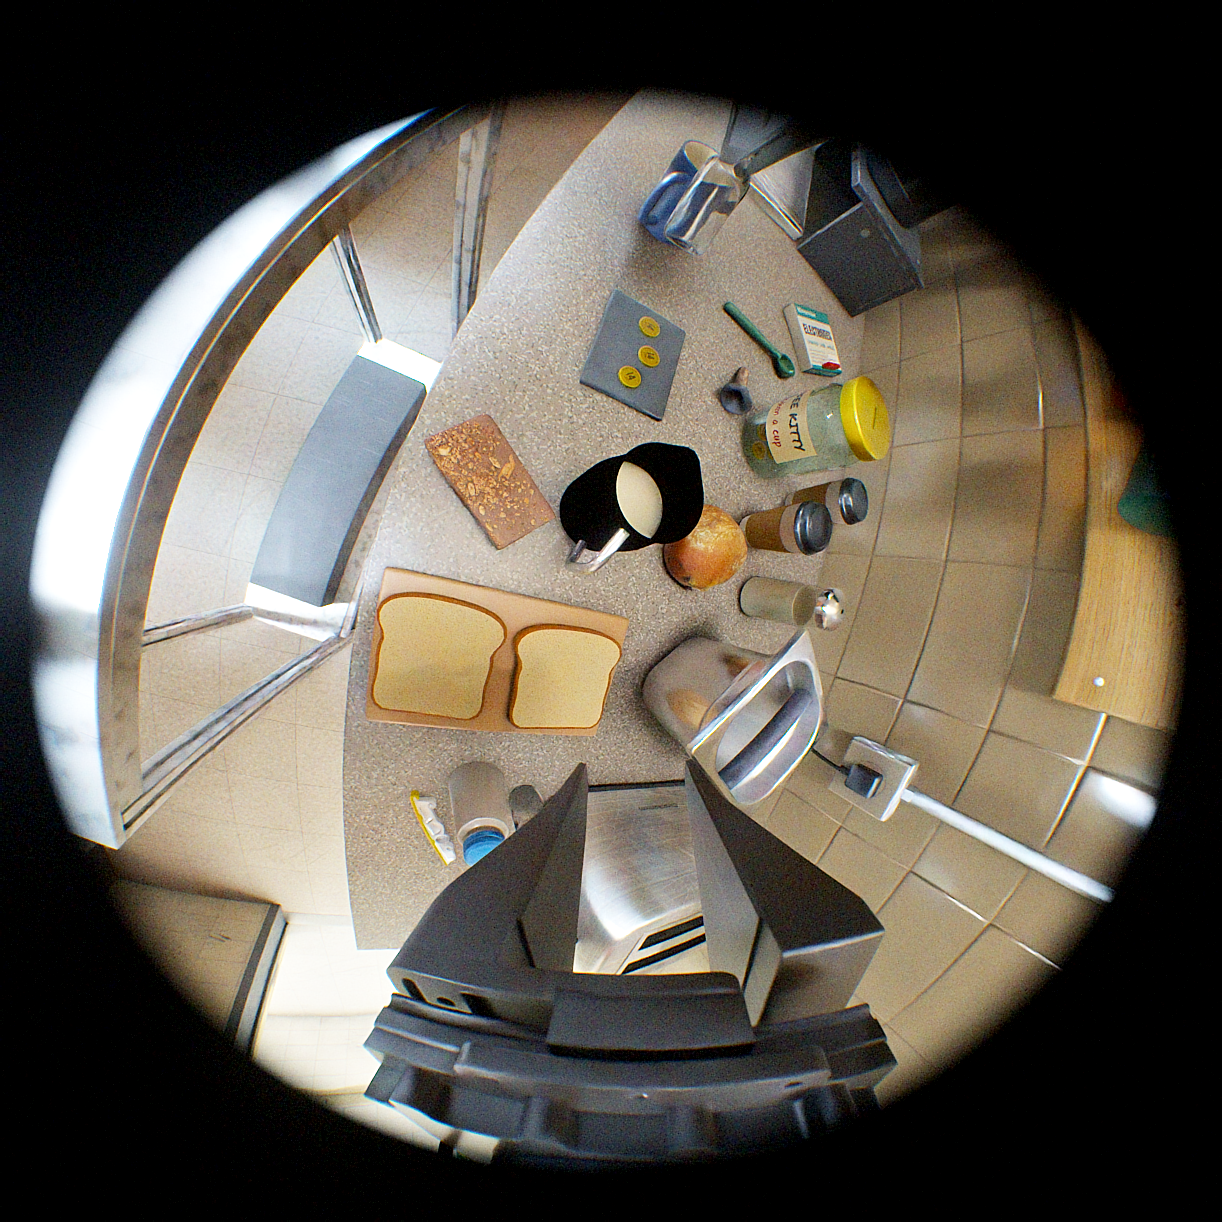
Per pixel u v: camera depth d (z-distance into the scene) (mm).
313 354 665
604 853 274
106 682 120
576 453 282
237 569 735
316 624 783
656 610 363
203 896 758
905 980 209
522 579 291
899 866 283
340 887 1084
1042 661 212
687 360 302
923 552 353
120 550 114
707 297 289
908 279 283
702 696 285
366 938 293
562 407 264
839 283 352
